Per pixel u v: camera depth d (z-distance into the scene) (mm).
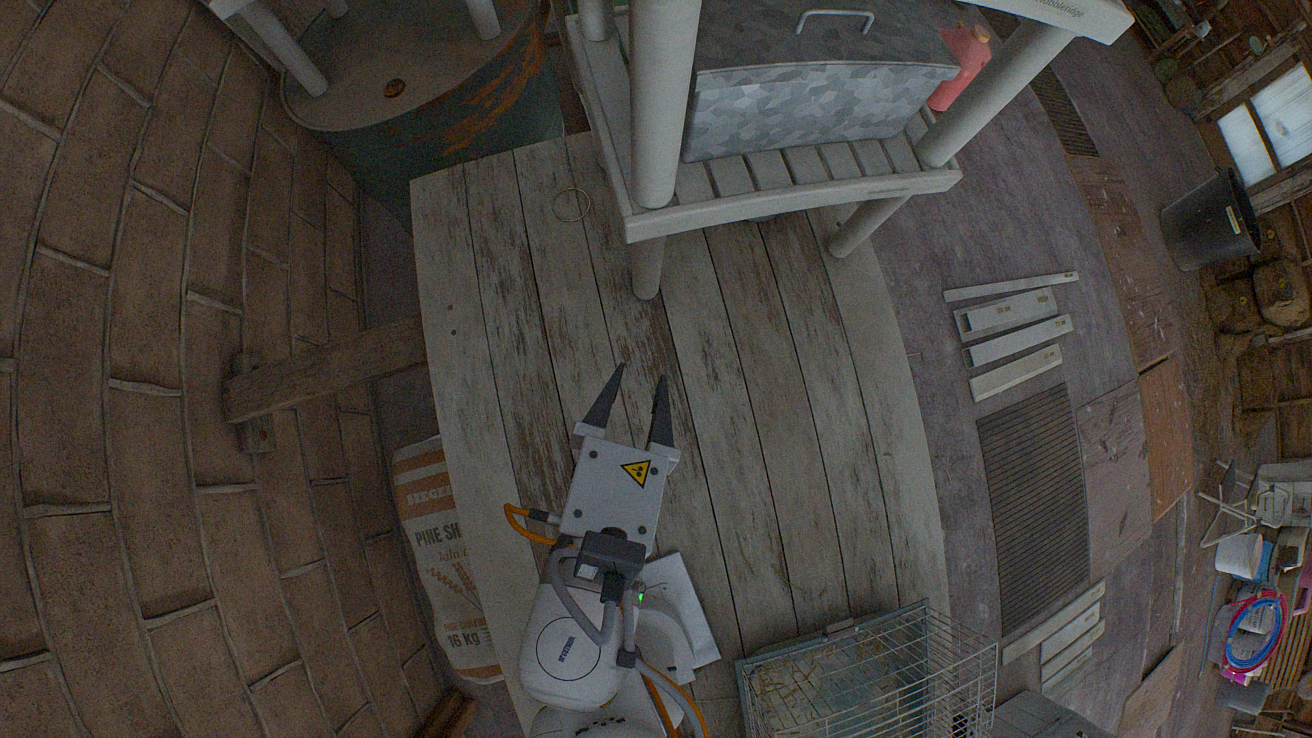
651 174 382
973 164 1645
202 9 597
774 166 456
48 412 327
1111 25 158
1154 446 1500
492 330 755
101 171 421
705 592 713
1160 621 1460
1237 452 1497
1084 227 1628
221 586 650
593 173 784
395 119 648
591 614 295
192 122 671
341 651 960
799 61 313
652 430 407
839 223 775
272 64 901
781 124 408
